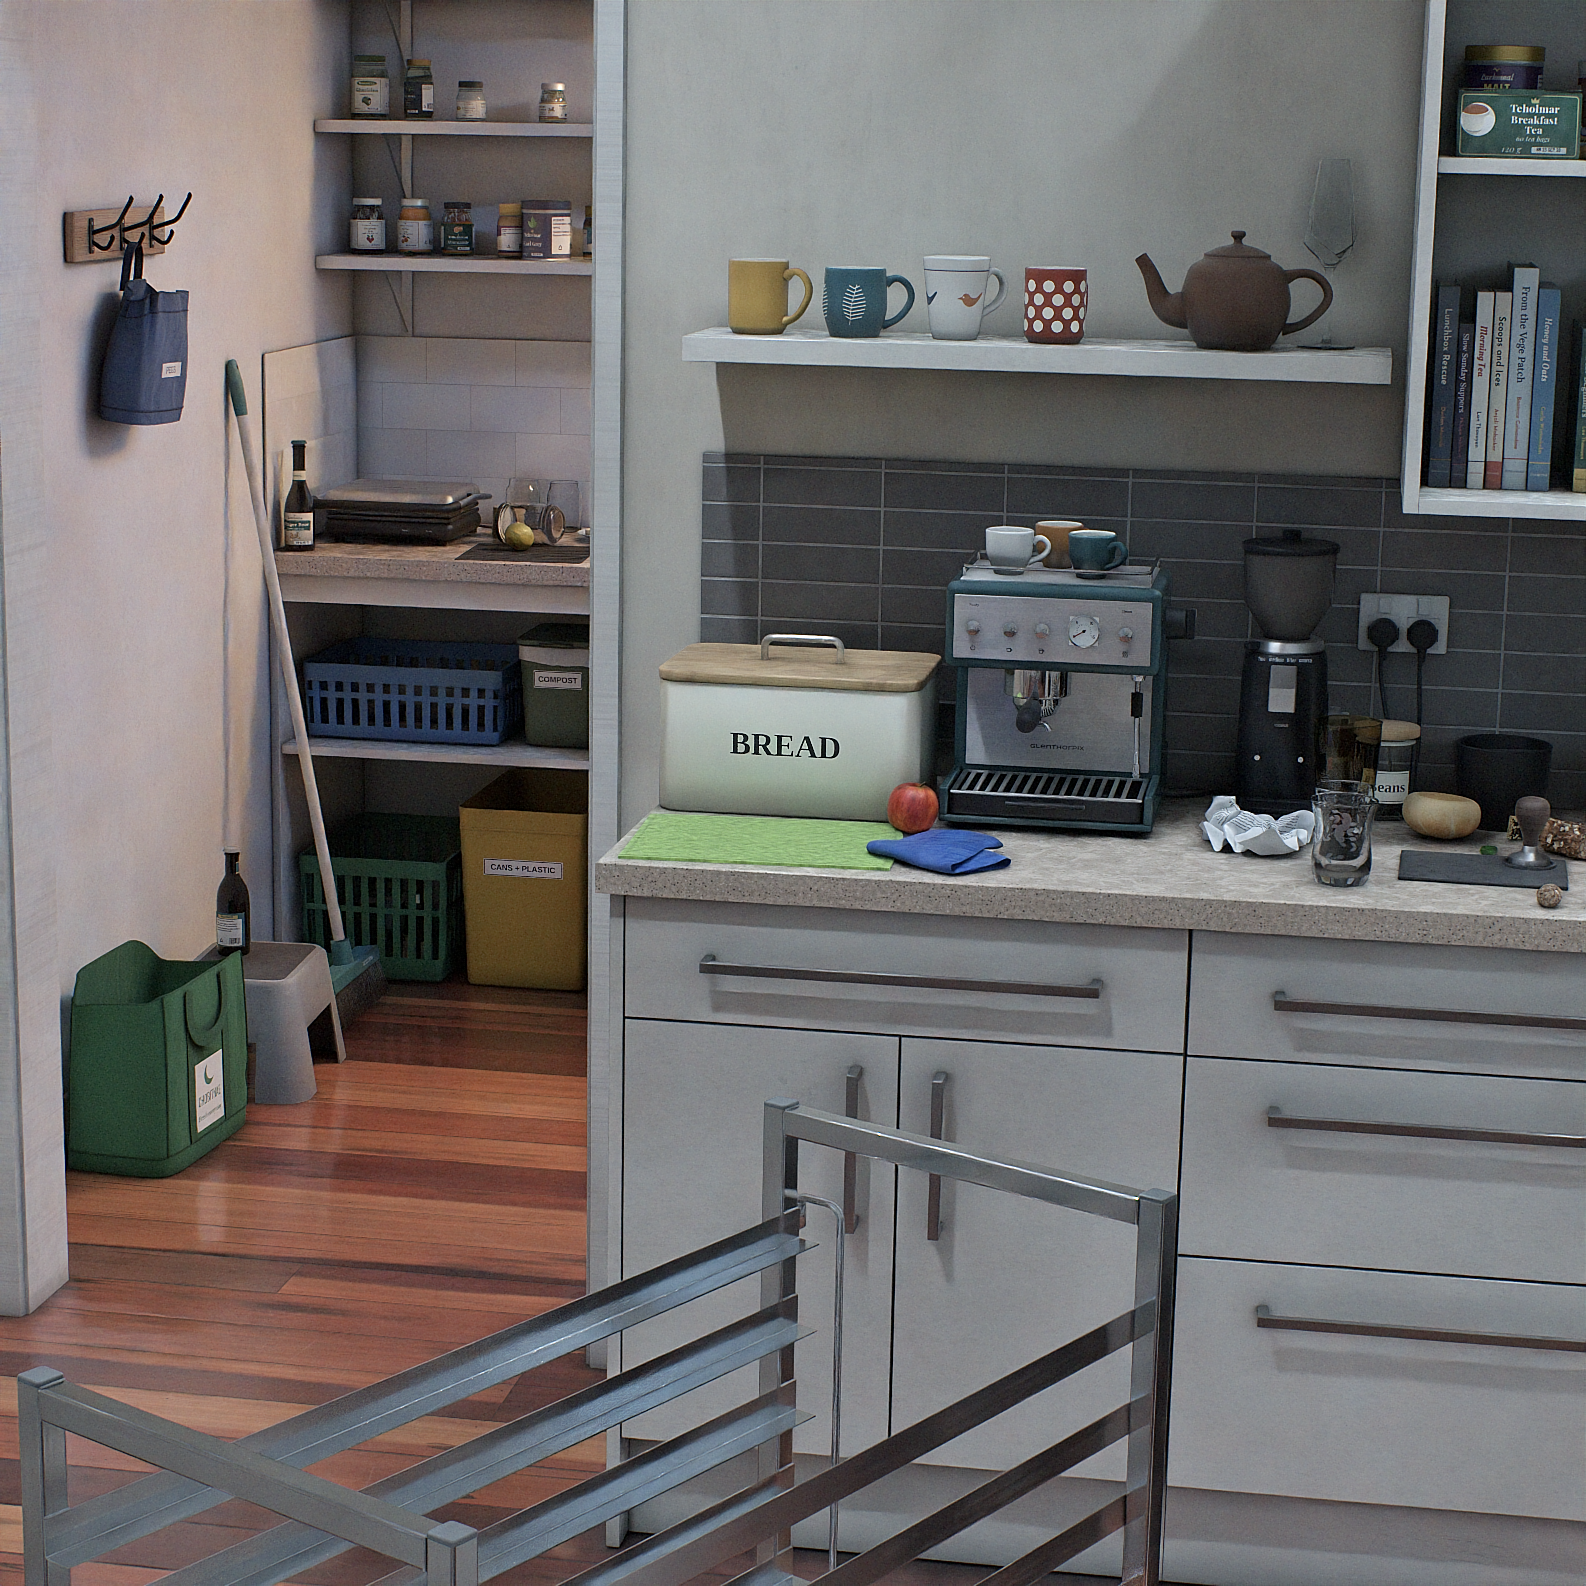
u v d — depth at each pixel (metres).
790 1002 3.869
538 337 6.901
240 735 6.395
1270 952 3.753
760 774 4.101
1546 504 3.785
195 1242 5.126
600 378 4.349
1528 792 4.089
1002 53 4.183
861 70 4.219
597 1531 4.105
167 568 5.948
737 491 4.354
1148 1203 1.993
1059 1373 1.951
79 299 5.467
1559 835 3.956
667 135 4.281
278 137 6.419
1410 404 3.790
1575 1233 3.756
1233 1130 3.804
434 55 6.818
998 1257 3.887
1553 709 4.219
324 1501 1.542
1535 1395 3.804
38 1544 1.688
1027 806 4.020
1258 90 4.135
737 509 4.359
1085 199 4.202
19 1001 4.707
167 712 5.989
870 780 4.077
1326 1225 3.807
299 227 6.577
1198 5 4.127
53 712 5.456
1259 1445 3.877
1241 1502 3.949
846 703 4.062
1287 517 4.230
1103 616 3.973
